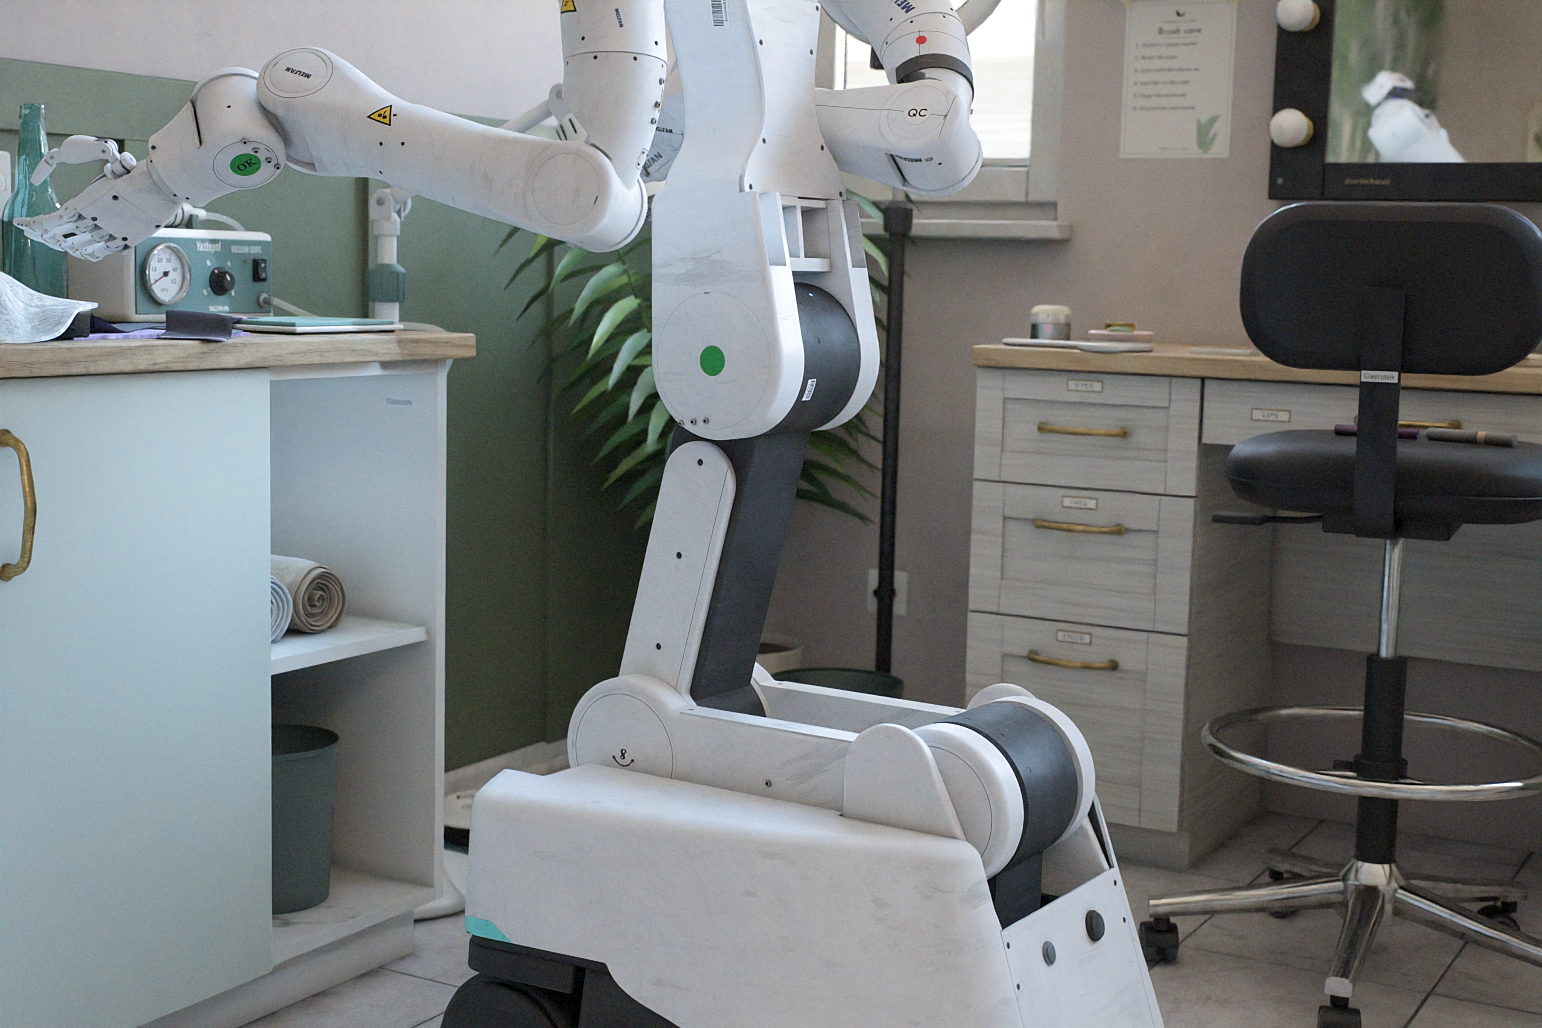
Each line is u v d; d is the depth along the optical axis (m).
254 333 2.328
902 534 3.736
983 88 3.715
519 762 3.496
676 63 2.239
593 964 1.926
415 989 2.494
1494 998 2.561
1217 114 3.373
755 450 2.029
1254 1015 2.480
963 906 1.821
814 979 1.834
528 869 1.948
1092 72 3.473
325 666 2.639
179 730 2.148
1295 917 2.866
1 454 1.919
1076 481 3.044
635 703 2.075
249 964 2.271
